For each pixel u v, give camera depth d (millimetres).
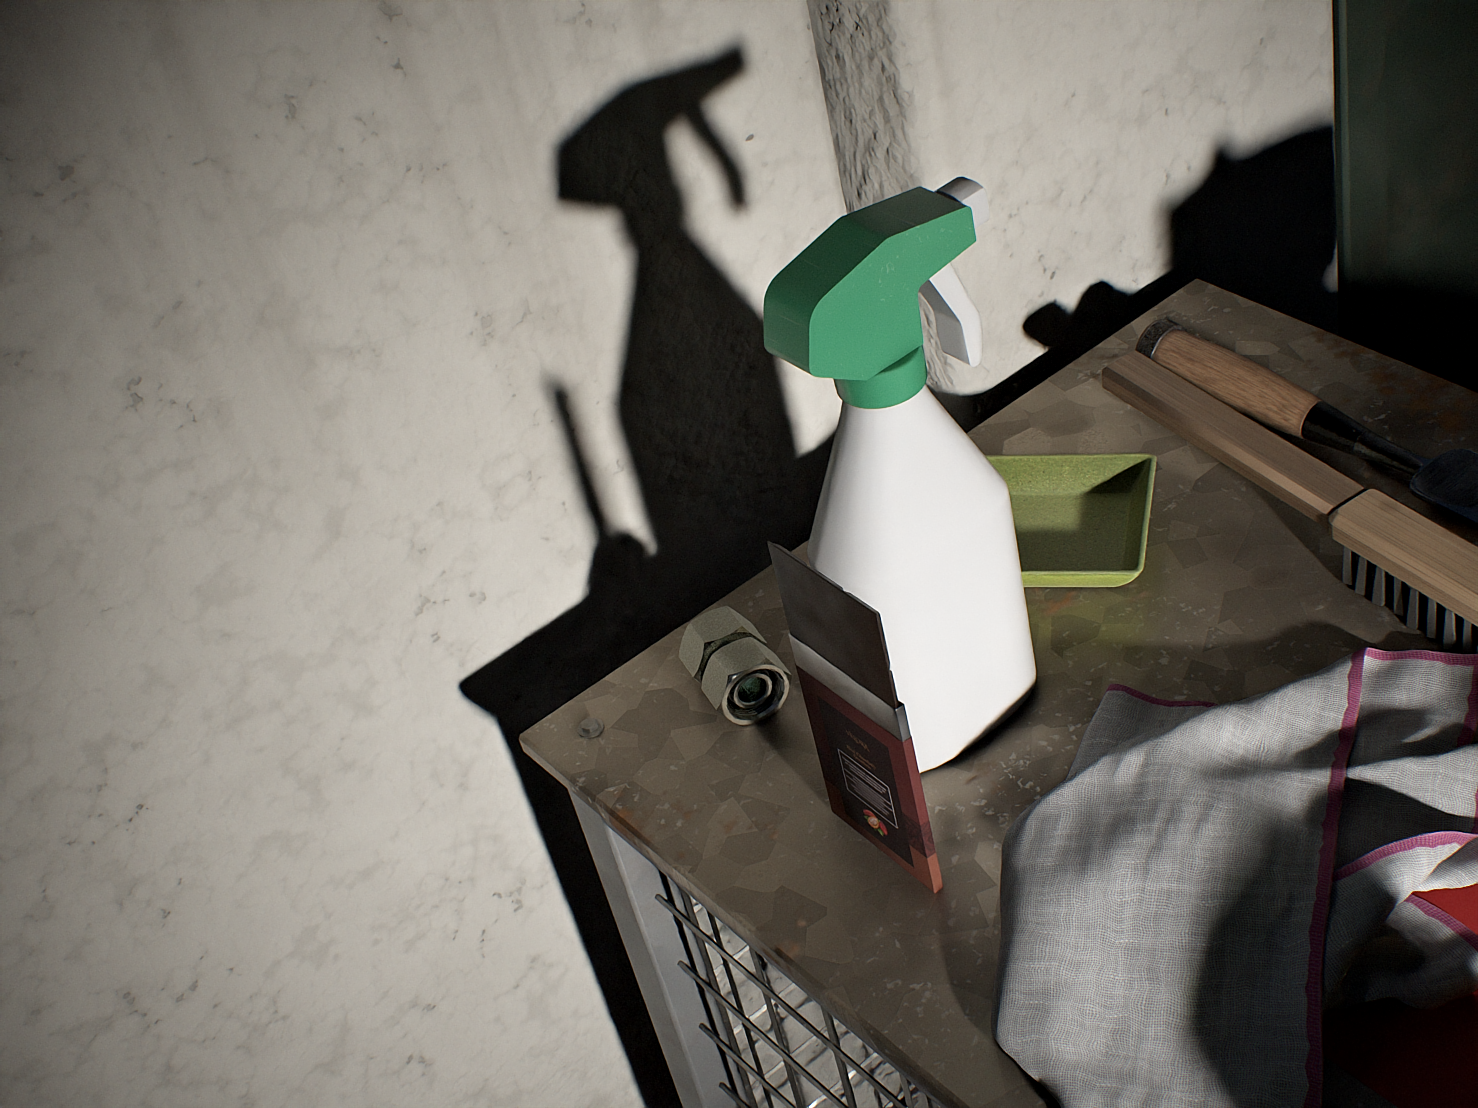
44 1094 967
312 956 1037
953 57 987
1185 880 787
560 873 1124
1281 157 1175
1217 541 967
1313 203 1211
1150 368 1007
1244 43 1114
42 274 810
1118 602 949
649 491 1056
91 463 855
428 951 1086
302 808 995
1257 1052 742
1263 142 1159
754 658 919
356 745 1001
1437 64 1348
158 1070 1004
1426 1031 747
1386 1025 752
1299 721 859
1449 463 963
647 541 1068
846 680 798
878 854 861
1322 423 992
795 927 840
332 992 1055
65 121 791
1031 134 1042
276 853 996
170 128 819
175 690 924
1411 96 1344
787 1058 978
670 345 1024
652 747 935
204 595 914
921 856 830
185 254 844
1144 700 892
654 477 1054
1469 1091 725
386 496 955
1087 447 1039
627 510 1051
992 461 1014
